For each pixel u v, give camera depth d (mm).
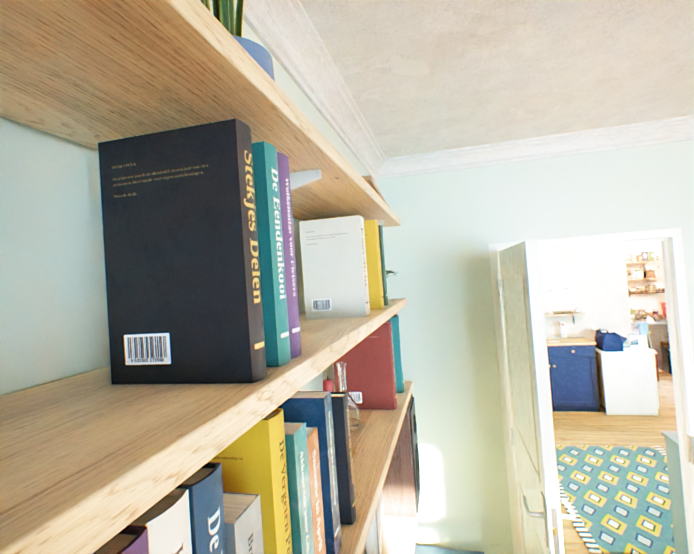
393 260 2402
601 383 5376
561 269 5942
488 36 1178
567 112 1816
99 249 472
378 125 1810
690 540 2088
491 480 2264
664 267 2135
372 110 1643
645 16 1135
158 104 360
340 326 677
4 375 362
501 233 2261
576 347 5439
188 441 220
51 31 252
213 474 275
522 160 2226
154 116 384
